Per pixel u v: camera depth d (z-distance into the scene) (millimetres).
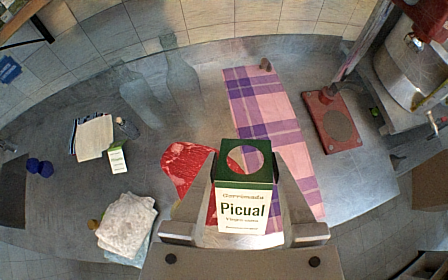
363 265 1043
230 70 595
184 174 458
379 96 469
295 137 501
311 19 484
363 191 435
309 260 73
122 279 1090
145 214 405
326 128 487
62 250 392
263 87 565
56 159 508
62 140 535
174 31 471
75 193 463
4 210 465
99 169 489
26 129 575
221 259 81
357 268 1042
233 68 598
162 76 602
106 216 396
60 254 386
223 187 162
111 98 583
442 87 270
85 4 286
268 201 163
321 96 505
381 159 464
